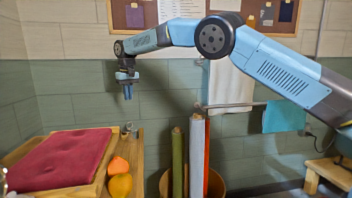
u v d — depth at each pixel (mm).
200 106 1200
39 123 998
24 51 905
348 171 1355
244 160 1390
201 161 817
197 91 1170
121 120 1114
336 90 331
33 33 910
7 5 807
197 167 818
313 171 1447
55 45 943
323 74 345
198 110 1205
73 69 988
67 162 562
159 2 985
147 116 1142
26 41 912
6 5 801
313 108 368
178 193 991
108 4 933
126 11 962
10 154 742
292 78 365
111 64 1022
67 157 588
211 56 446
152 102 1126
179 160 937
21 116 858
